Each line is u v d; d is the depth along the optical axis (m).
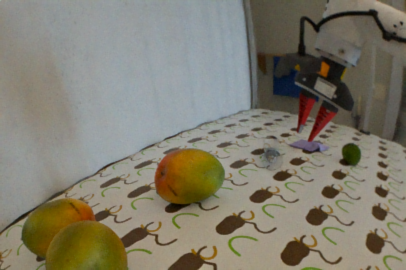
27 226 0.397
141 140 0.855
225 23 0.780
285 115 1.090
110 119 0.713
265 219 0.452
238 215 0.473
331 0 0.144
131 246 0.458
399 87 0.780
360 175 0.541
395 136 1.056
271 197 0.504
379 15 0.107
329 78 0.255
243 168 0.625
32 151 0.599
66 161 0.687
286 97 1.500
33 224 0.389
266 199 0.501
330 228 0.405
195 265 0.397
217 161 0.456
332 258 0.354
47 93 0.529
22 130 0.543
